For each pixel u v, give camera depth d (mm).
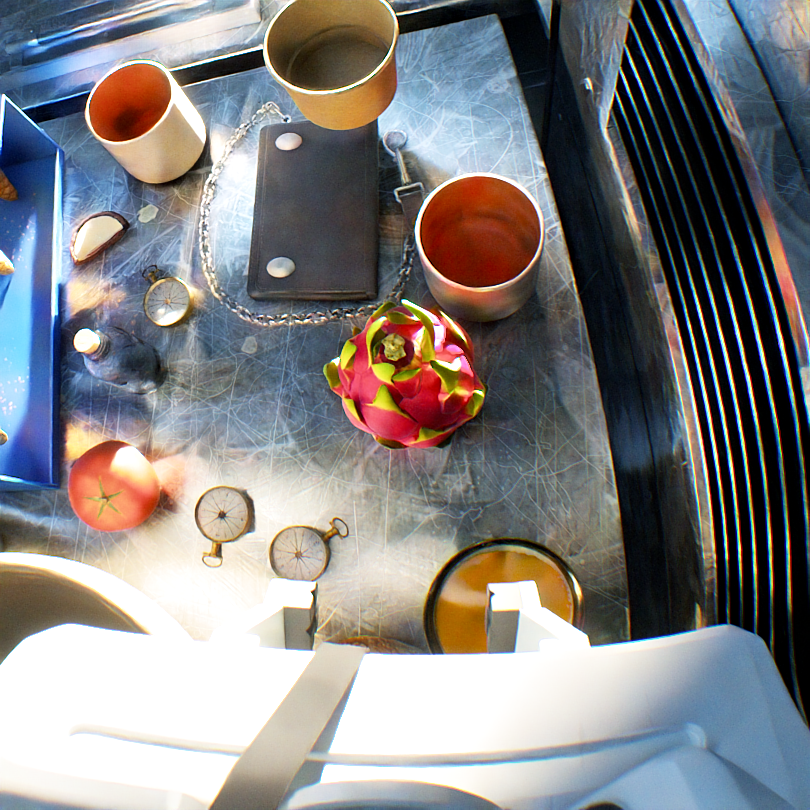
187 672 162
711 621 250
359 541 450
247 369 533
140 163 594
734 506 229
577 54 486
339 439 485
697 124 250
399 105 581
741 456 244
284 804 107
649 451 443
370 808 100
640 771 53
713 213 255
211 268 578
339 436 486
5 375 604
